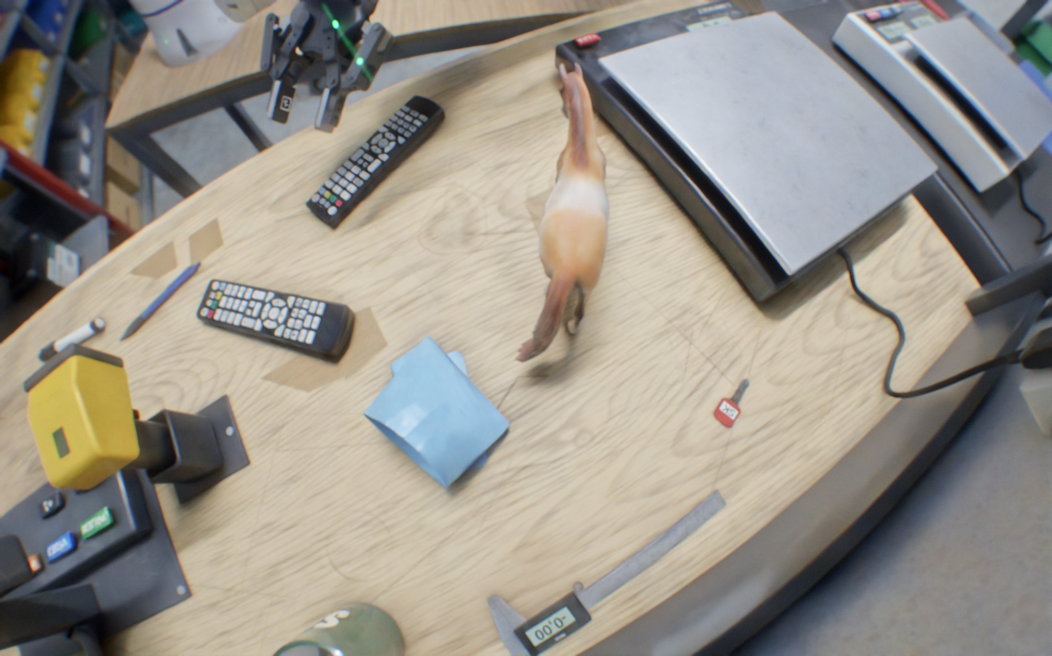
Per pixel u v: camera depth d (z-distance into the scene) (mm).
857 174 364
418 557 330
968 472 233
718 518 339
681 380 377
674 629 264
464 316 395
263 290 385
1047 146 457
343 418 366
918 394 315
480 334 390
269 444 357
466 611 317
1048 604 108
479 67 501
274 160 459
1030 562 134
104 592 299
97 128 1179
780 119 383
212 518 334
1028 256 388
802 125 382
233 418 360
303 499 343
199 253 420
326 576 323
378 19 613
